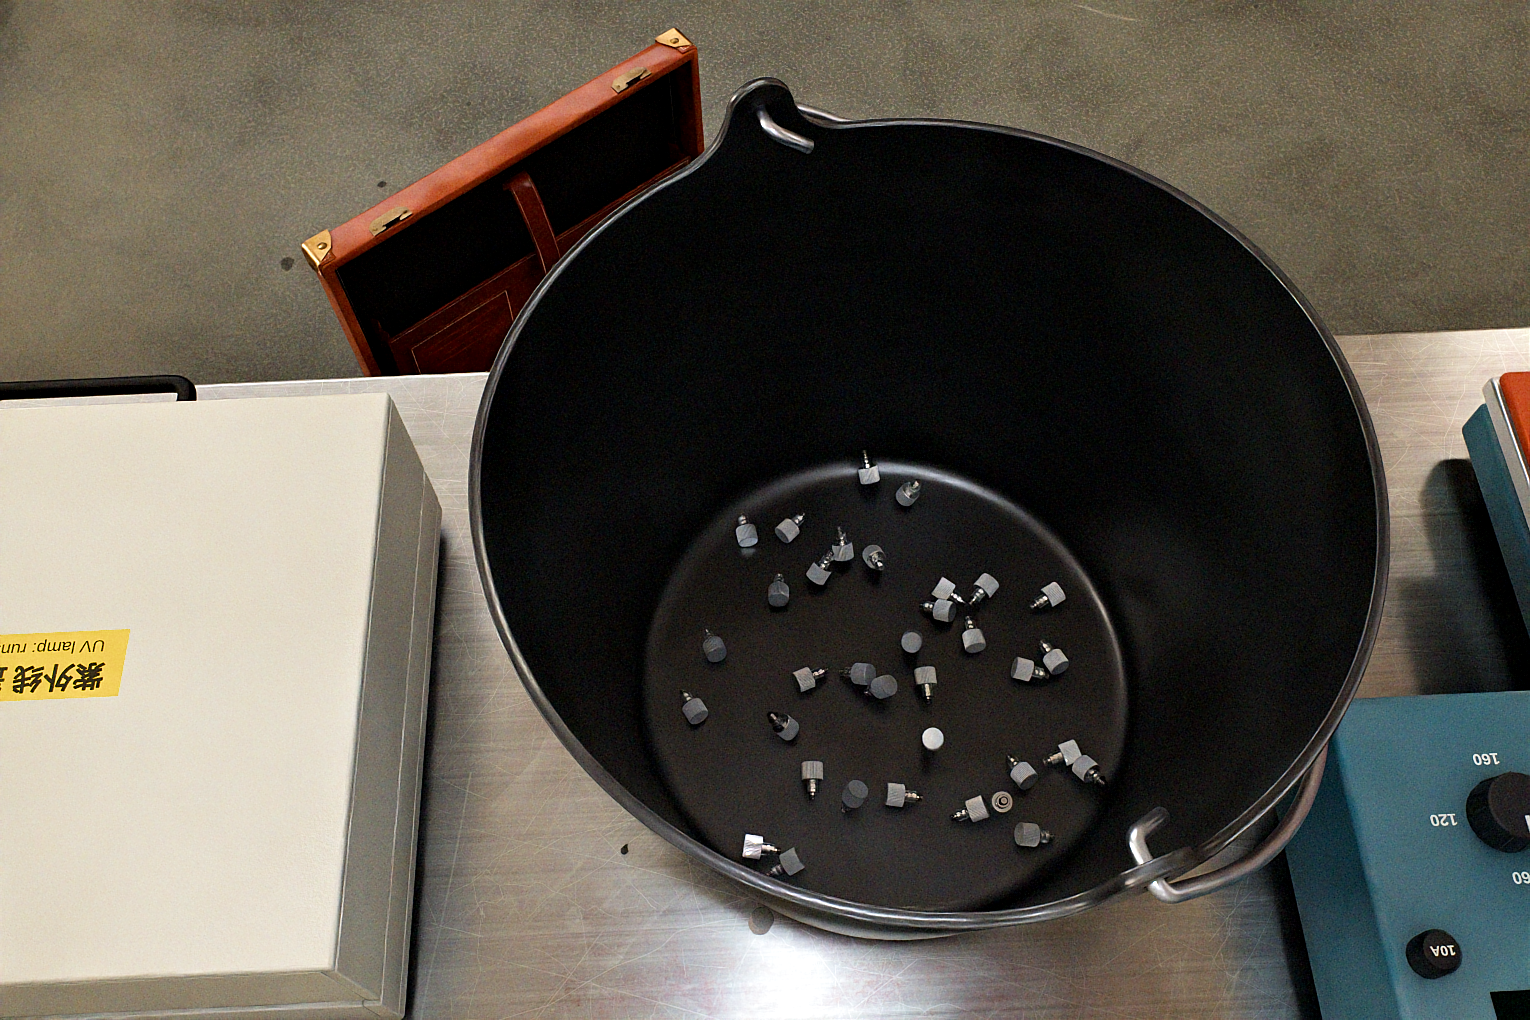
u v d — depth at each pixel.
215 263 1.847
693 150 1.546
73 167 1.930
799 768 0.681
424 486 0.708
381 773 0.604
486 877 0.662
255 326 1.798
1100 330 0.632
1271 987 0.634
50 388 0.686
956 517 0.745
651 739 0.687
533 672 0.482
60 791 0.558
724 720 0.693
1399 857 0.561
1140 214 0.580
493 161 1.347
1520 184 1.878
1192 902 0.652
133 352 1.781
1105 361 0.641
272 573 0.602
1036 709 0.693
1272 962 0.639
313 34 2.045
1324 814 0.599
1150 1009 0.630
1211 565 0.618
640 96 1.458
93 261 1.852
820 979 0.638
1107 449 0.672
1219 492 0.606
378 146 1.940
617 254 0.579
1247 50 2.002
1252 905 0.651
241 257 1.851
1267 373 0.562
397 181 1.909
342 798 0.555
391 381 0.797
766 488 0.751
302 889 0.538
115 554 0.608
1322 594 0.521
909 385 0.712
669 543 0.719
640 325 0.611
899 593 0.724
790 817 0.669
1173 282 0.588
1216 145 1.919
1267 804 0.449
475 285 1.501
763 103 0.564
